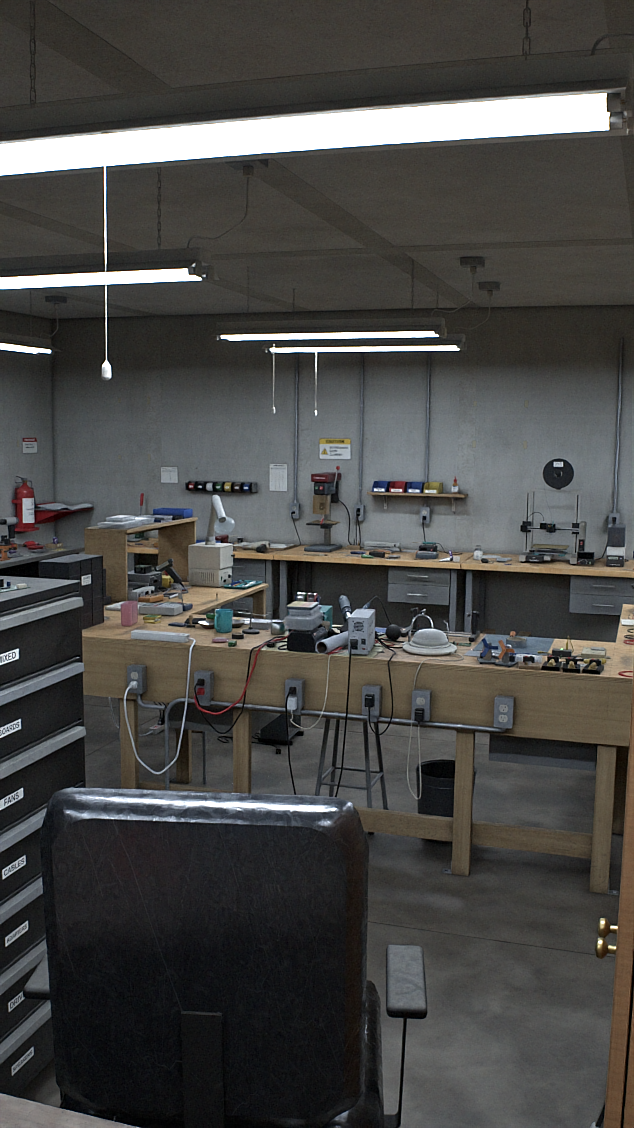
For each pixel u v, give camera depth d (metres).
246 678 4.361
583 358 7.168
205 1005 1.789
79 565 4.670
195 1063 1.805
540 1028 3.101
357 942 1.755
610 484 7.215
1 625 2.417
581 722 3.959
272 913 1.740
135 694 4.531
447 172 3.516
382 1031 3.085
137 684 4.465
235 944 1.758
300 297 6.918
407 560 7.055
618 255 5.094
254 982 1.772
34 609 2.574
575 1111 2.707
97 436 8.375
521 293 6.567
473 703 4.079
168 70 2.526
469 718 4.091
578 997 3.276
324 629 4.410
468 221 4.338
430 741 6.035
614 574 6.622
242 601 7.473
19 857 2.580
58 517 8.543
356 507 7.741
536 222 4.332
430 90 1.657
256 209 4.152
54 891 1.759
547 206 4.019
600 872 4.025
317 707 4.280
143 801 1.734
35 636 2.606
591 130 1.678
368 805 4.626
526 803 5.029
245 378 7.934
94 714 6.526
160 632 4.516
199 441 8.111
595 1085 2.819
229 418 8.013
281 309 7.620
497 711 4.004
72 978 1.795
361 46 2.355
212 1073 1.807
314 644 4.262
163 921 1.758
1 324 7.733
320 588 7.954
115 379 8.266
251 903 1.739
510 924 3.776
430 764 4.708
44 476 8.402
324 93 1.709
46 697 2.668
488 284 6.087
